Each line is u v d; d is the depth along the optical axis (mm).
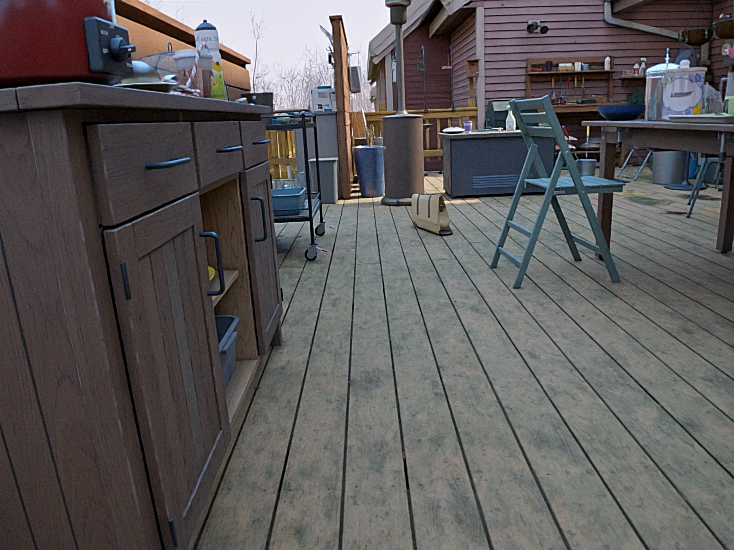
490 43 7624
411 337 2067
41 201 652
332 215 4817
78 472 755
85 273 670
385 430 1458
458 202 5170
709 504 1100
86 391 714
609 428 1401
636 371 1696
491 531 1076
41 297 685
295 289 2748
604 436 1368
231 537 1095
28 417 731
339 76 5376
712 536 1013
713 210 4202
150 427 781
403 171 5066
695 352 1805
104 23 690
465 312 2296
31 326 696
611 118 2734
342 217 4693
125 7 1776
